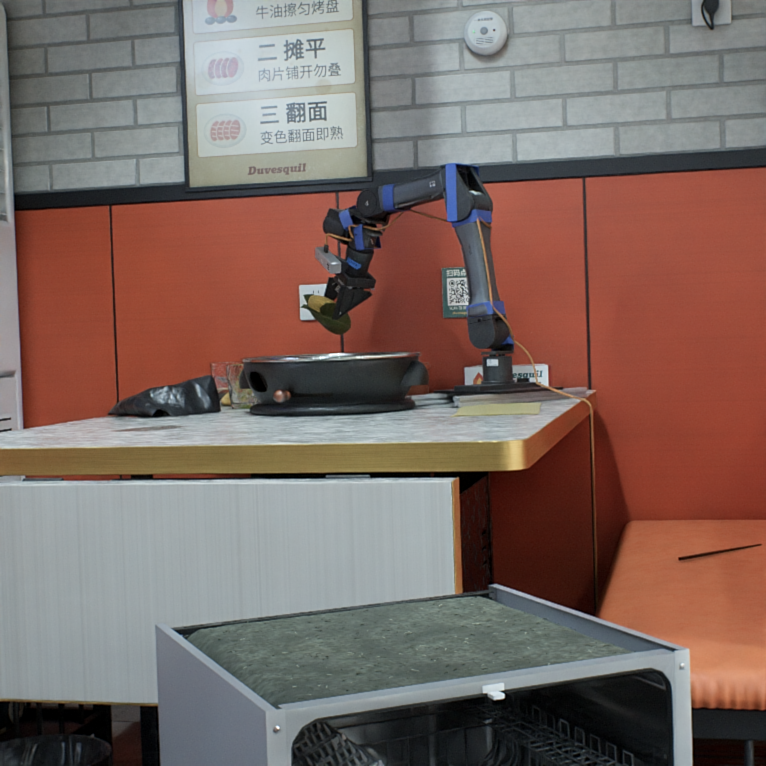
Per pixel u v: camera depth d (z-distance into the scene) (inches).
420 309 126.97
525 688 47.30
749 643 70.54
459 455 68.70
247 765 45.64
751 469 120.72
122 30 132.59
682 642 71.24
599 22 122.17
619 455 123.32
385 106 126.94
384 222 113.98
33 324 136.02
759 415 120.38
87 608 71.57
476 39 123.19
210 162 130.87
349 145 127.67
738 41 119.51
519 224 124.54
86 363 134.88
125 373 133.99
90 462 73.33
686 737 50.02
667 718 50.04
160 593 70.59
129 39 132.58
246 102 129.81
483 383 105.89
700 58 120.30
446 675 47.98
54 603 71.99
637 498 123.11
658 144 121.43
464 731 61.05
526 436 70.25
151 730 89.33
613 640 54.75
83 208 134.29
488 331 105.56
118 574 71.09
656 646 51.93
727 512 121.35
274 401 96.91
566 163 123.18
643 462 122.85
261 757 44.11
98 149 133.67
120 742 117.43
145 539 70.66
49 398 135.95
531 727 56.86
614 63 122.11
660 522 115.93
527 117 123.98
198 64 130.75
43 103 134.92
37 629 72.28
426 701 45.74
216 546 69.78
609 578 94.45
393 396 97.49
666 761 50.35
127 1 132.37
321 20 127.80
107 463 73.10
